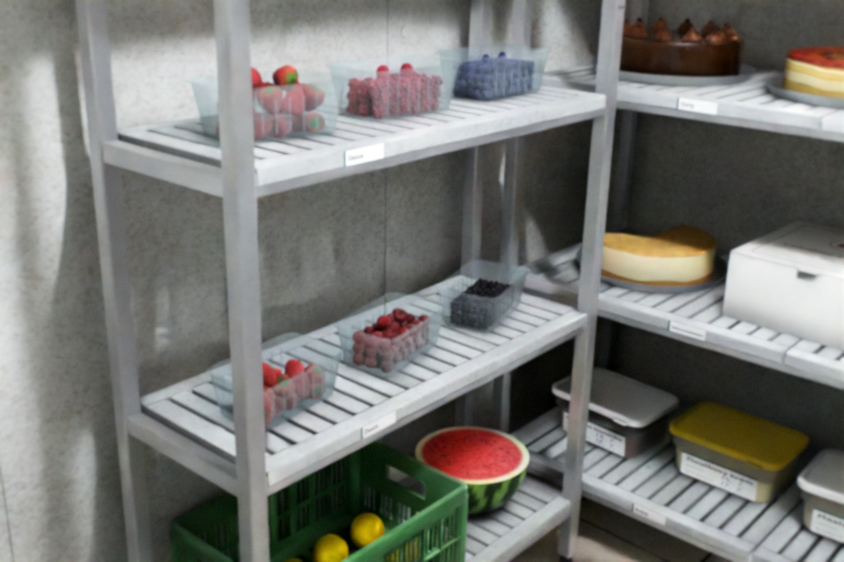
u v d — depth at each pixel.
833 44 1.896
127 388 1.350
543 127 1.492
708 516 1.854
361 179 1.702
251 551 1.227
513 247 1.917
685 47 1.703
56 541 1.405
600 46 1.595
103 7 1.187
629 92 1.664
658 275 1.849
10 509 1.336
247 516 1.213
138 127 1.280
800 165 1.996
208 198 1.462
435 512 1.535
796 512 1.850
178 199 1.421
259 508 1.215
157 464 1.512
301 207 1.610
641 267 1.852
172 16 1.340
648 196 2.243
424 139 1.287
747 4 1.987
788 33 1.947
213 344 1.538
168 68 1.355
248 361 1.140
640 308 1.766
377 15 1.635
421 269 1.890
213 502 1.533
